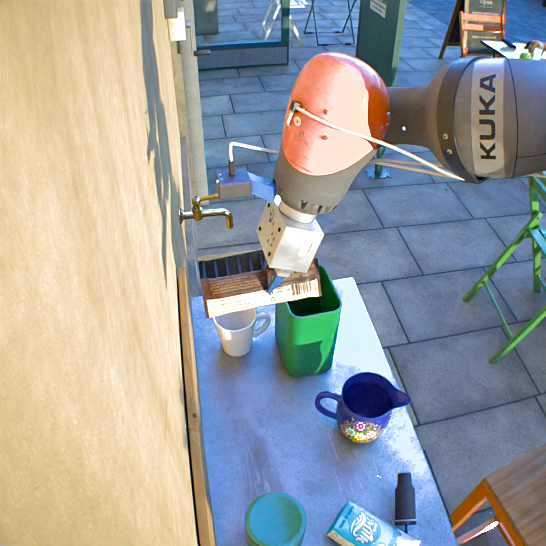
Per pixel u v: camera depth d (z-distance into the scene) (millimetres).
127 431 319
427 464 827
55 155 226
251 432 881
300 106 554
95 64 340
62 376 200
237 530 743
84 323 251
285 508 671
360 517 689
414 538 676
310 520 757
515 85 431
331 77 523
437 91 486
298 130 567
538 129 429
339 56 529
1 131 157
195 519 678
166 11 1655
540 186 1760
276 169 629
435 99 489
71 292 233
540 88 426
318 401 847
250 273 727
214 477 814
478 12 4288
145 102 722
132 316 412
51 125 221
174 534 445
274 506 674
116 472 267
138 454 343
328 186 599
